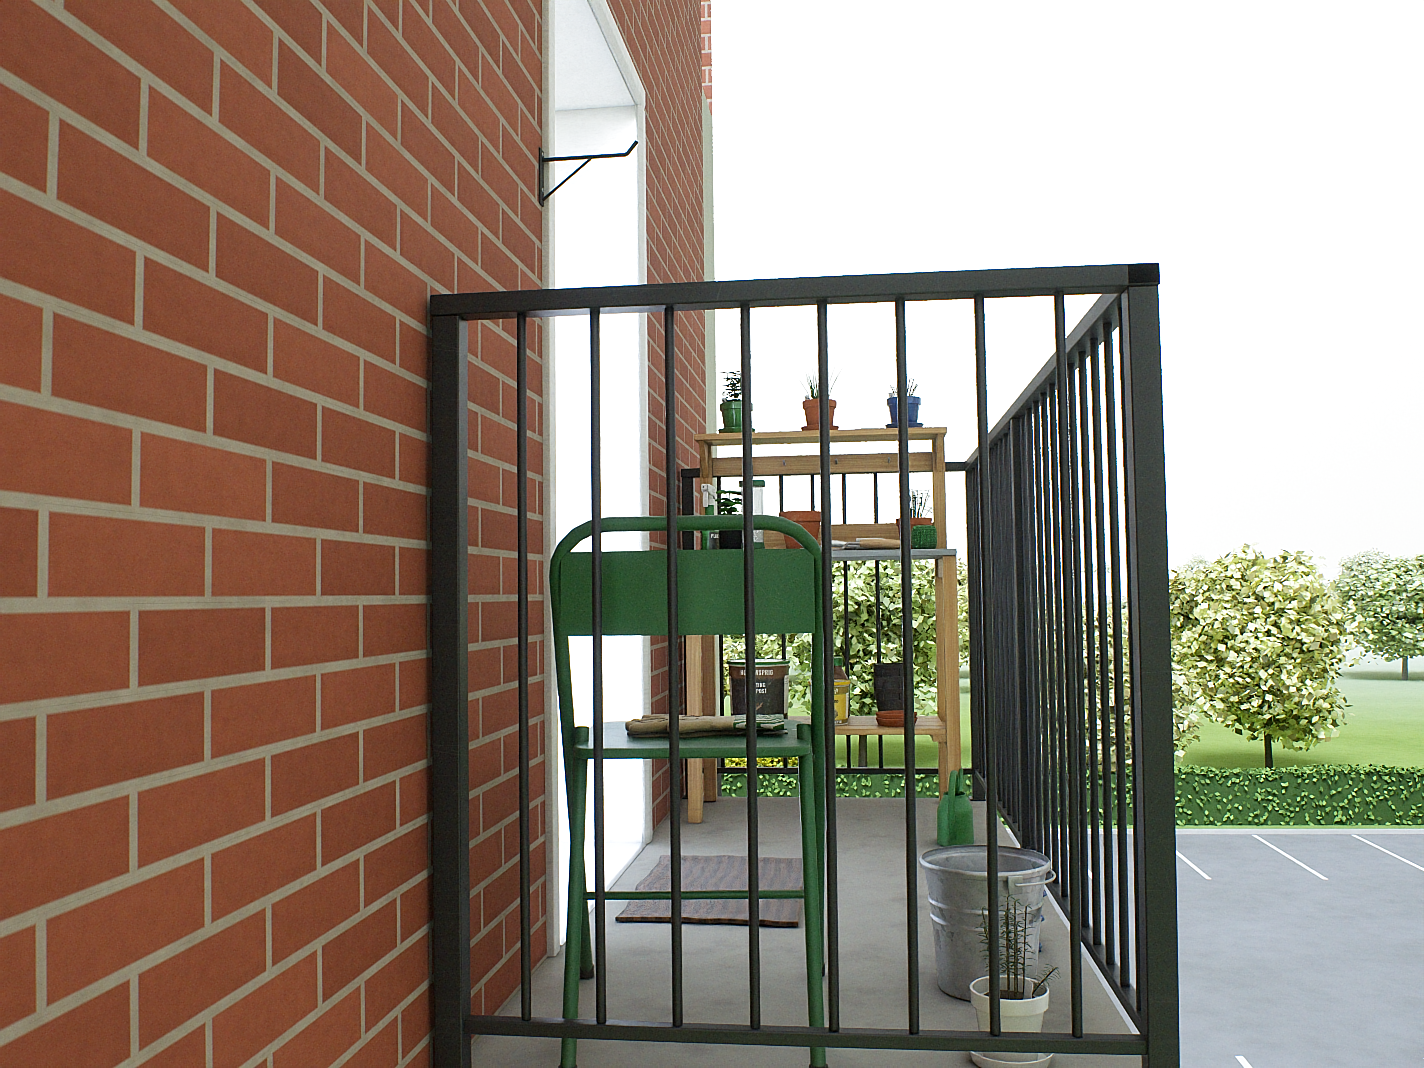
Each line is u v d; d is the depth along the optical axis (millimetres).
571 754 1818
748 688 1566
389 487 1499
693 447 4326
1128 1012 1610
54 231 867
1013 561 2822
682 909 2491
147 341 984
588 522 1662
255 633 1156
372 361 1452
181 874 1017
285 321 1229
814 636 1718
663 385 3673
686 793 3897
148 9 987
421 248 1625
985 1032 1515
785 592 1662
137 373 969
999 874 1887
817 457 3857
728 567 1656
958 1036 1505
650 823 3213
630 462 3230
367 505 1430
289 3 1243
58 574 866
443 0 1725
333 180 1348
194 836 1039
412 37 1599
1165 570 1492
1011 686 2906
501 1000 1912
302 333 1267
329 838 1307
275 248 1209
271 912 1172
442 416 1623
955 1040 1504
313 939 1261
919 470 3820
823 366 1573
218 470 1093
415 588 1581
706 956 2188
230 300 1119
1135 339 1511
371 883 1416
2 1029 793
